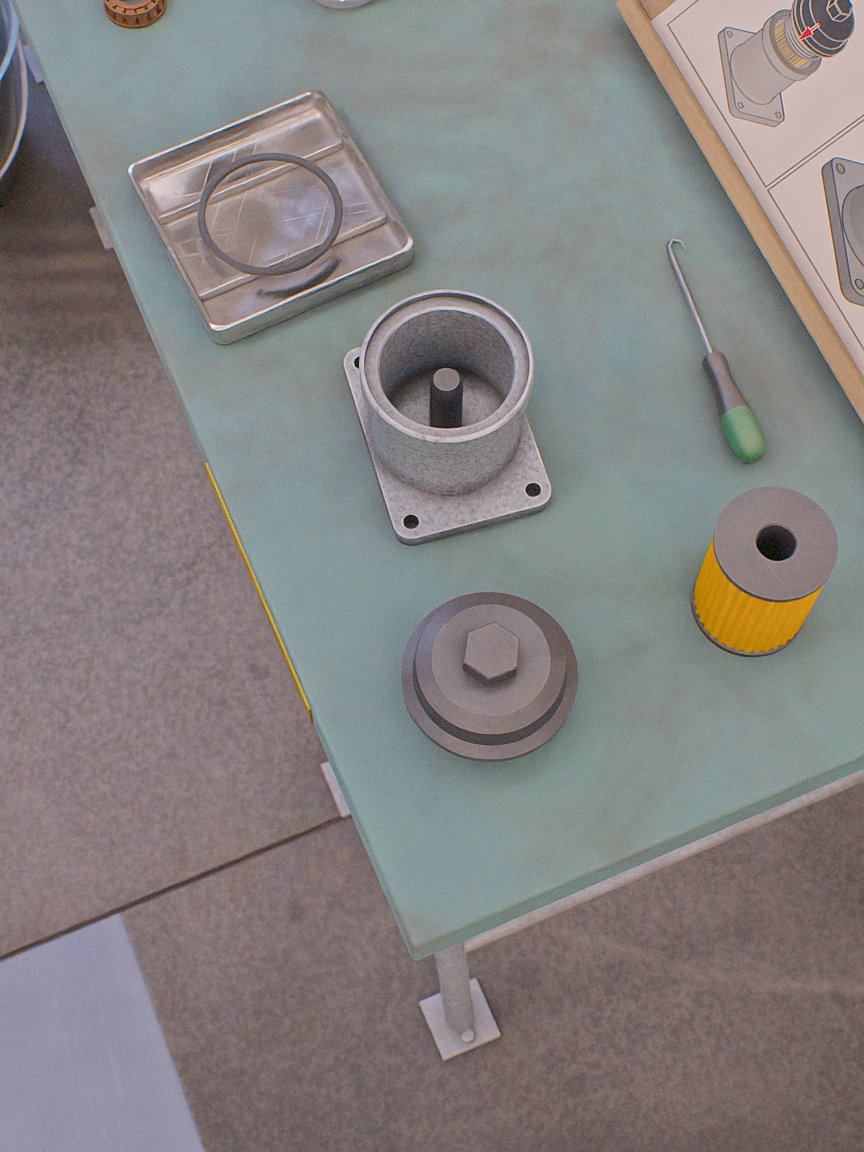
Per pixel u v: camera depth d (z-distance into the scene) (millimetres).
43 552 1864
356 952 1695
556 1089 1644
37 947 1697
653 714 910
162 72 1075
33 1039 1662
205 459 982
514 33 1087
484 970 1688
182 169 1042
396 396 973
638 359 994
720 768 898
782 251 998
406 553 946
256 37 1086
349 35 1086
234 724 1787
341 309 1007
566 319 1005
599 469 967
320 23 1090
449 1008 1596
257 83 1071
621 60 1079
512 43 1084
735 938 1701
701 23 1056
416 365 968
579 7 1095
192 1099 1640
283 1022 1669
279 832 1742
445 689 864
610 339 1000
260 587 941
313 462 968
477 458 921
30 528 1875
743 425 956
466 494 949
